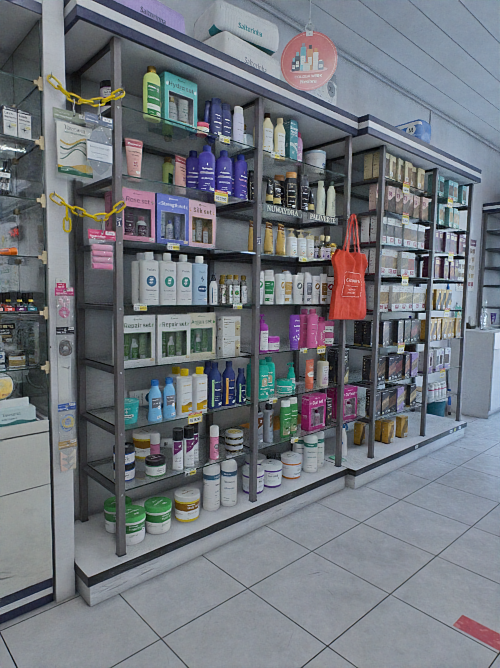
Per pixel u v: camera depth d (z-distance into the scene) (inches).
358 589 73.11
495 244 210.97
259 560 80.63
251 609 68.10
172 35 70.29
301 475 105.87
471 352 179.23
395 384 133.30
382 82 140.20
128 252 85.25
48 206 63.71
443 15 108.43
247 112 92.19
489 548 85.61
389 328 123.26
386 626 65.03
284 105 88.39
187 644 61.14
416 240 127.62
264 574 76.63
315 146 111.95
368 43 120.99
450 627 65.03
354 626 64.93
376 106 138.99
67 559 69.43
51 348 65.45
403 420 134.42
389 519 96.11
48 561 67.32
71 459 67.30
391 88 143.80
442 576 76.84
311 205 100.61
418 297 130.60
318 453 110.53
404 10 106.76
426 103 157.62
